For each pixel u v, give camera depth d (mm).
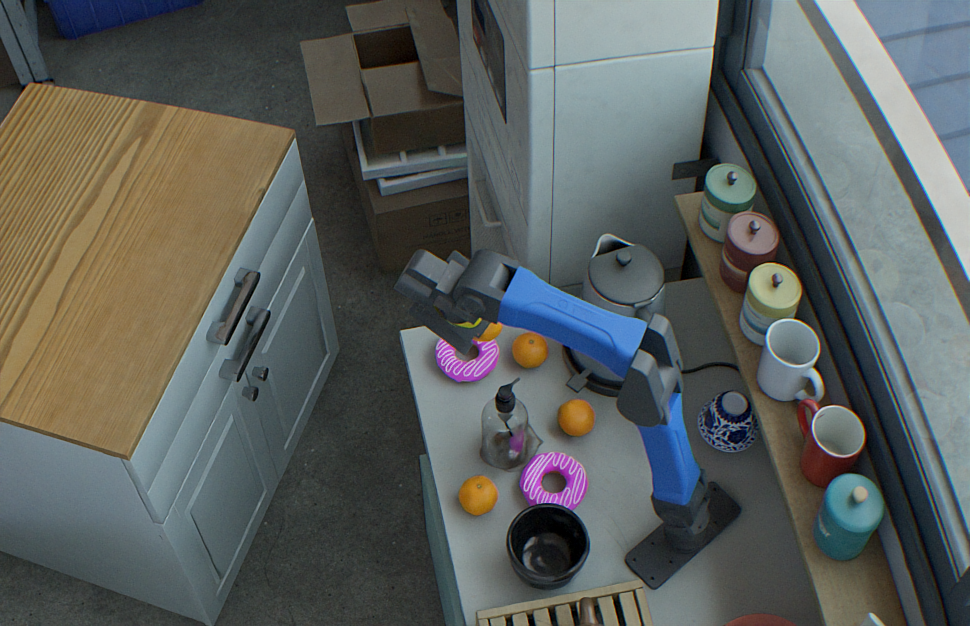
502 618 1879
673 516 1800
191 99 3617
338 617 2894
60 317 2395
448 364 2080
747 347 1760
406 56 3099
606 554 1933
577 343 1595
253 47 3661
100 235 2457
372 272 3249
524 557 1941
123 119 2575
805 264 1691
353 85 2947
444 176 3008
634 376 1550
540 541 1947
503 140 2136
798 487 1660
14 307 2427
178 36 3741
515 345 2062
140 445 2281
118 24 3800
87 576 3007
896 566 1566
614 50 1737
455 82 2864
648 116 1869
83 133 2581
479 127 2367
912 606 1528
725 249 1756
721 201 1754
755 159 1786
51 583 3069
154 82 3675
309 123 3495
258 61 3633
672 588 1890
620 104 1842
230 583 2955
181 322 2335
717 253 1831
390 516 2968
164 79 3673
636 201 2056
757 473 1934
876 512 1521
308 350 2954
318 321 2976
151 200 2468
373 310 3202
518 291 1592
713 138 1955
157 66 3702
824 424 1633
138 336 2341
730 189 1755
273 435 2911
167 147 2518
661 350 1579
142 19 3804
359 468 3033
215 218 2419
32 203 2527
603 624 1845
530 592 1933
